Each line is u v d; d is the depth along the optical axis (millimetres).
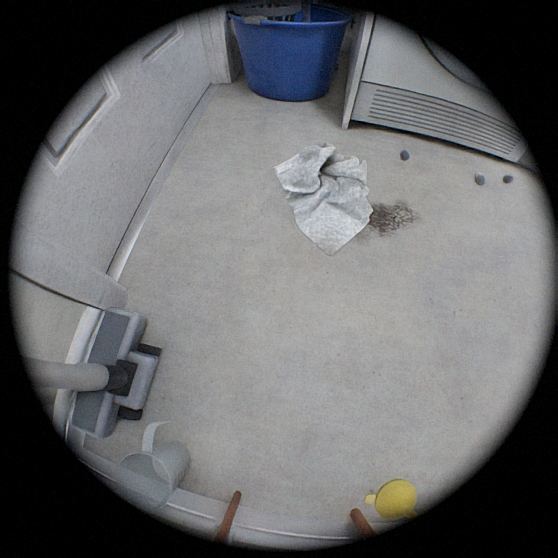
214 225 594
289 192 593
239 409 444
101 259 514
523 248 584
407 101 619
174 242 575
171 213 606
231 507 330
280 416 440
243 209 612
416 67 525
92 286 410
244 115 753
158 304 518
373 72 568
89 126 405
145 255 561
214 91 807
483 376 464
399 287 538
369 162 679
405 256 568
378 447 419
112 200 513
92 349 419
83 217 443
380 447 419
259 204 618
